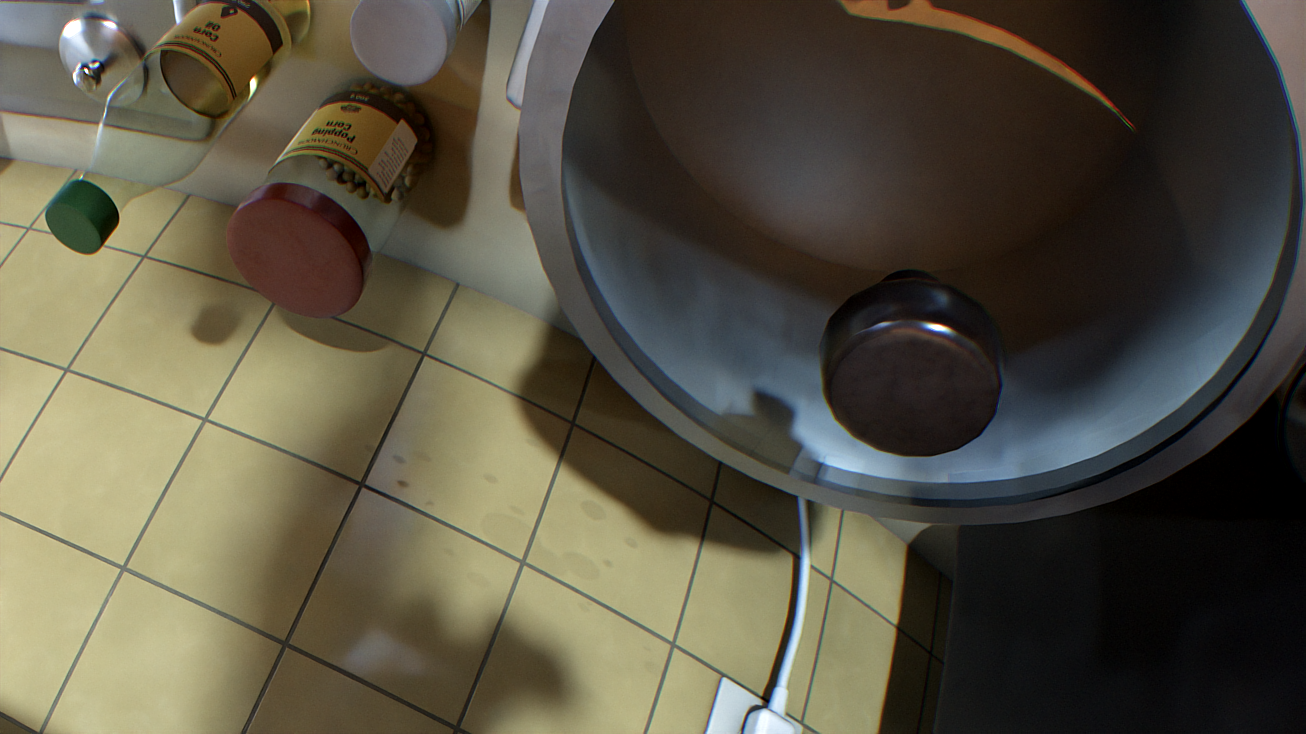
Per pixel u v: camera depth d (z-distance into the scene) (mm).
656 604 371
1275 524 86
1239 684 101
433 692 372
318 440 396
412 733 369
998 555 253
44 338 418
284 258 306
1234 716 102
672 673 365
